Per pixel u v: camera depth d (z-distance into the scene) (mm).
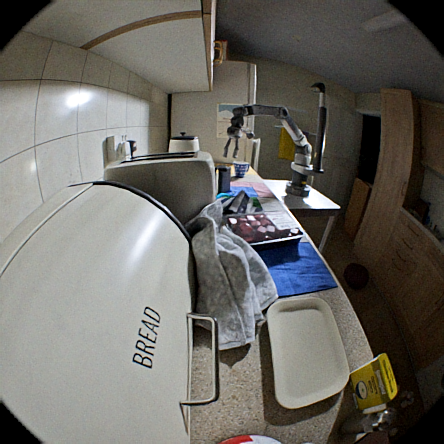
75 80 163
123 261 147
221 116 1062
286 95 1732
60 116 179
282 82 1624
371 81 815
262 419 94
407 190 814
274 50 1139
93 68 197
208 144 1169
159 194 323
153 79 563
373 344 689
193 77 613
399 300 789
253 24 639
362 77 871
